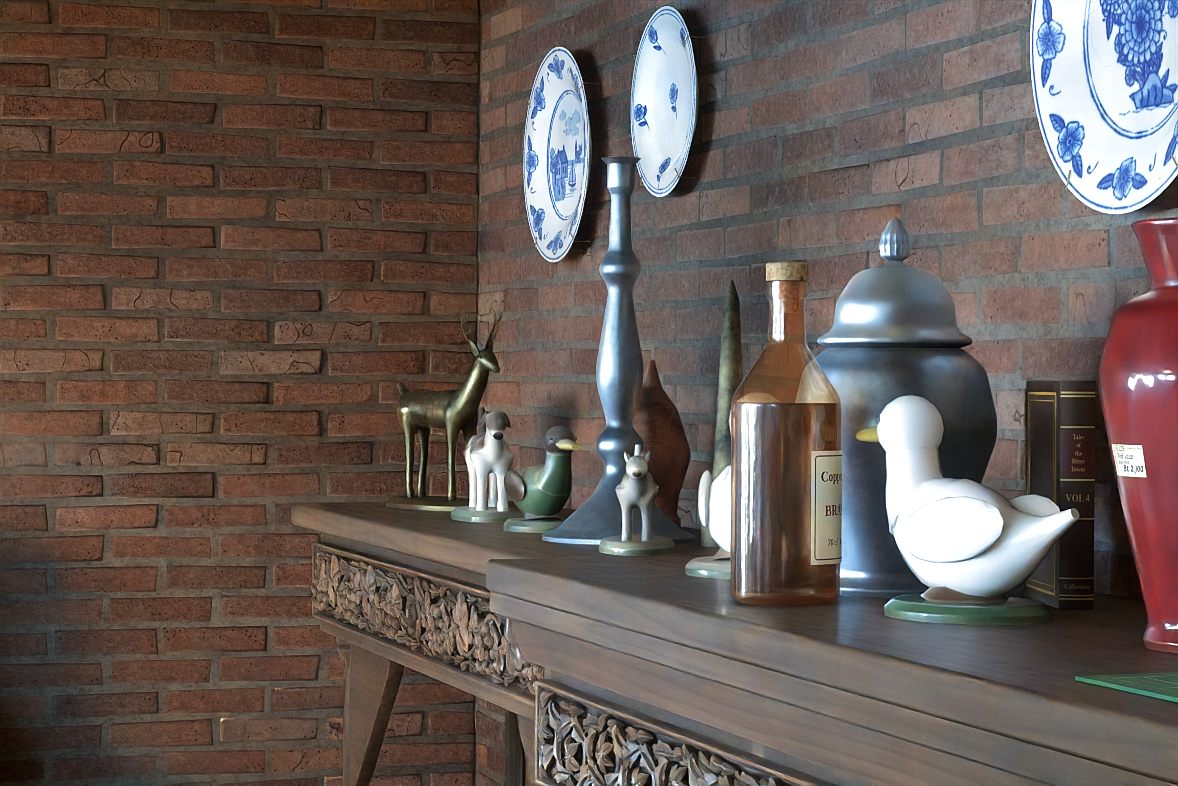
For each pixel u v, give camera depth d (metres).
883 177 2.515
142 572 3.695
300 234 3.763
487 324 3.802
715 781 1.970
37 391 3.648
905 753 1.633
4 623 3.634
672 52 3.044
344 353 3.785
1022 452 2.243
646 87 3.104
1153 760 1.311
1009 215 2.272
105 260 3.675
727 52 2.905
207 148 3.721
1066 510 1.793
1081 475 1.941
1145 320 1.632
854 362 2.035
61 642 3.658
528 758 2.699
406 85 3.813
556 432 2.856
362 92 3.792
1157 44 2.020
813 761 1.791
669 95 3.053
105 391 3.677
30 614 3.646
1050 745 1.414
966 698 1.506
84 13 3.665
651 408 2.863
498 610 2.419
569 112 3.410
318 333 3.774
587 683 2.299
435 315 3.830
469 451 3.164
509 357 3.695
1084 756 1.381
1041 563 1.999
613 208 2.740
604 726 2.221
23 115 3.638
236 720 3.738
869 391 2.020
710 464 2.949
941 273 2.402
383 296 3.803
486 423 3.056
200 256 3.720
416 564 3.019
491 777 3.779
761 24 2.809
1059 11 2.142
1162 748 1.303
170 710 3.708
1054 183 2.198
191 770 3.716
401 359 3.811
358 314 3.794
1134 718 1.333
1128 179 2.030
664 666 2.041
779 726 1.832
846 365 2.037
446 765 3.839
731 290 2.658
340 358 3.782
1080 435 1.940
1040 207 2.219
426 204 3.824
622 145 3.244
